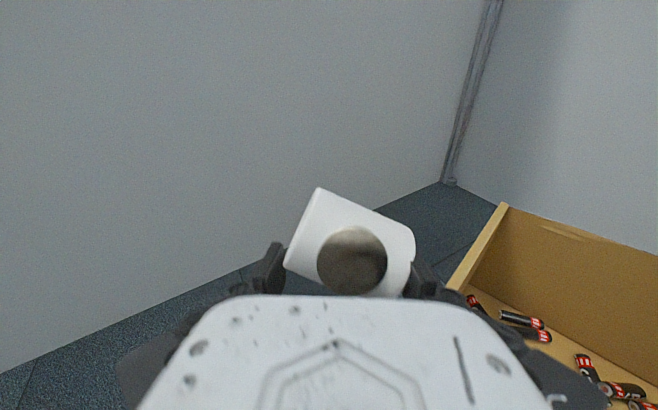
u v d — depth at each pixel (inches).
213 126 12.06
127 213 12.19
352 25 12.82
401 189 22.63
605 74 13.21
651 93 12.11
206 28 10.03
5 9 7.50
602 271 10.02
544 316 12.67
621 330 10.48
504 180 19.92
